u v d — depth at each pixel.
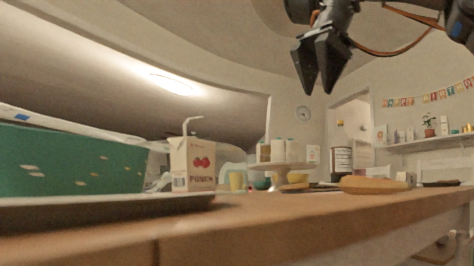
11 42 2.031
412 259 0.807
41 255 0.051
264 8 0.733
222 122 3.750
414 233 0.346
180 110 2.912
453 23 0.271
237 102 2.936
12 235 0.079
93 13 1.372
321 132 2.956
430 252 0.797
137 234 0.061
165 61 1.500
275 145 0.660
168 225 0.076
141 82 2.238
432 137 1.664
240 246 0.083
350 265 0.230
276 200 0.227
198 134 4.291
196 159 0.239
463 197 0.355
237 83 1.916
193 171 0.235
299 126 2.661
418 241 0.359
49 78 2.461
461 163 1.065
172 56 1.533
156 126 3.619
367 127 3.689
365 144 3.712
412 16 0.309
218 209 0.136
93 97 2.731
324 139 3.003
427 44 1.708
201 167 0.249
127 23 1.433
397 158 2.086
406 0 0.290
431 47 1.683
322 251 0.122
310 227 0.116
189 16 1.402
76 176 0.205
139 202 0.093
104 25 1.382
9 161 0.193
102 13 1.389
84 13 1.356
